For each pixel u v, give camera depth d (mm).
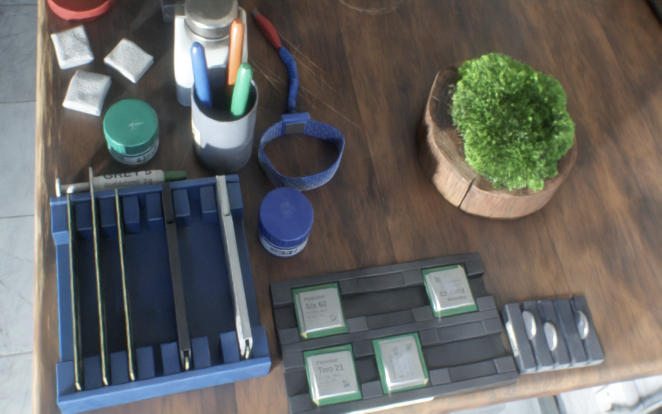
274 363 513
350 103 638
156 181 559
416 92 656
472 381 517
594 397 1305
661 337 569
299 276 549
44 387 483
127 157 562
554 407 1387
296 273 550
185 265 535
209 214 543
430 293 546
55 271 523
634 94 694
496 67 596
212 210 541
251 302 528
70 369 469
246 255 546
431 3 715
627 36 732
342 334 520
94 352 494
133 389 466
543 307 553
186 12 551
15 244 1536
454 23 706
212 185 552
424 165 611
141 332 505
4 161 1629
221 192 526
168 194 519
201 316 517
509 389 530
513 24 717
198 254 541
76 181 562
